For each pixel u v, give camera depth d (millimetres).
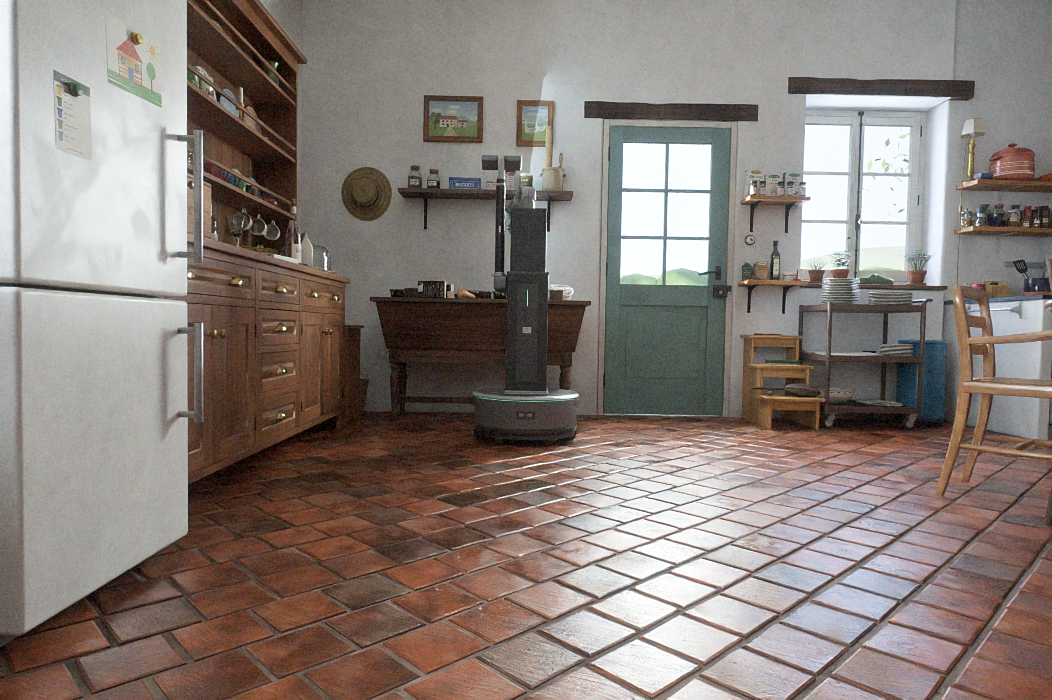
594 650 1268
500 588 1562
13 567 1186
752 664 1225
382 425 4093
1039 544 1962
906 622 1414
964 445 2488
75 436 1325
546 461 3063
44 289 1246
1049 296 3876
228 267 2400
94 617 1374
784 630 1367
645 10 4650
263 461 2948
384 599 1491
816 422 4226
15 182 1162
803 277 5027
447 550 1833
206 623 1350
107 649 1247
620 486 2619
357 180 4576
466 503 2308
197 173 1693
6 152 1157
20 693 1088
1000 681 1181
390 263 4708
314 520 2071
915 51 4674
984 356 2722
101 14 1382
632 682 1155
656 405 4765
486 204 4696
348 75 4654
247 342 2585
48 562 1255
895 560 1801
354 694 1103
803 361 4755
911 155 5004
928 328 4752
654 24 4654
